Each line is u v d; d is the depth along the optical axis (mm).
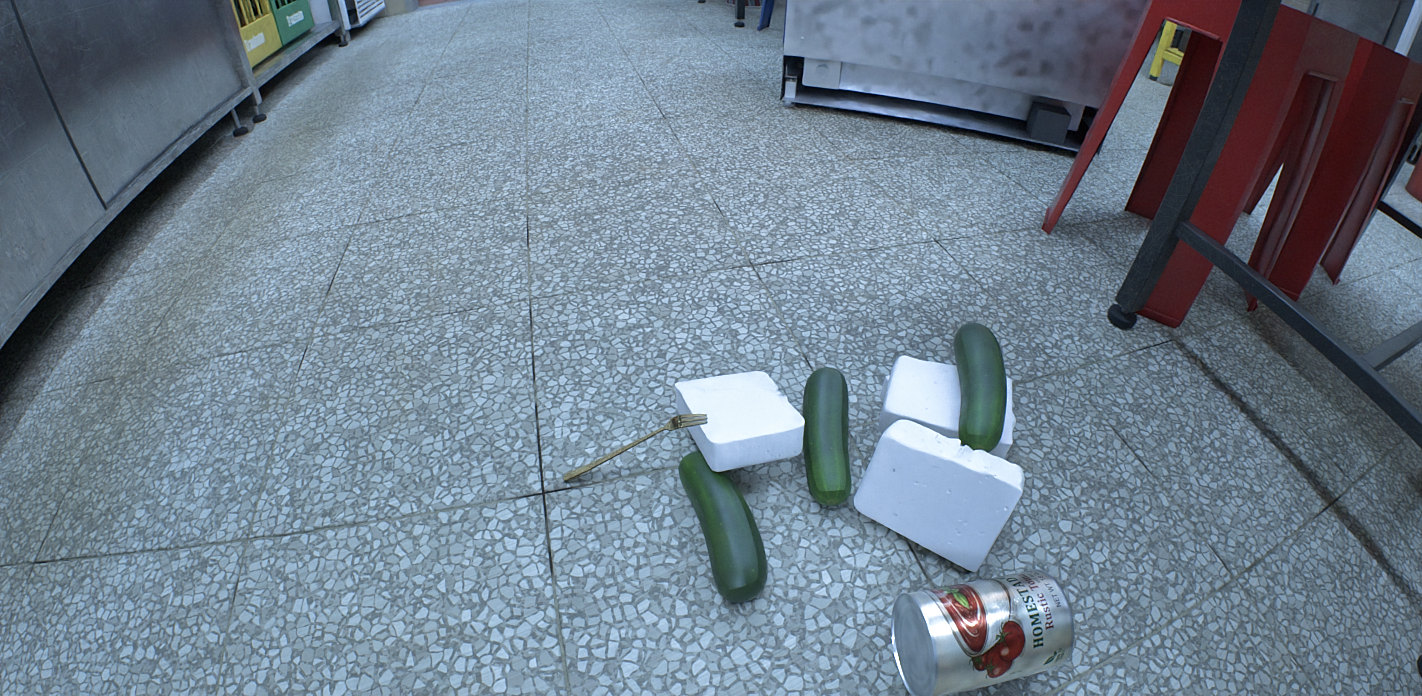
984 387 489
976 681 345
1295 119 879
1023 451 564
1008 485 417
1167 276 705
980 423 462
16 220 532
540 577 455
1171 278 703
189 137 997
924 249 856
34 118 558
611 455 522
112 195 769
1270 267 713
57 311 708
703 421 509
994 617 355
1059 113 1145
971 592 376
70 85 645
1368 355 418
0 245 501
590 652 409
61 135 620
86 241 682
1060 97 1111
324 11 1997
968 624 352
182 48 978
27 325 677
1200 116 536
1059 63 1067
